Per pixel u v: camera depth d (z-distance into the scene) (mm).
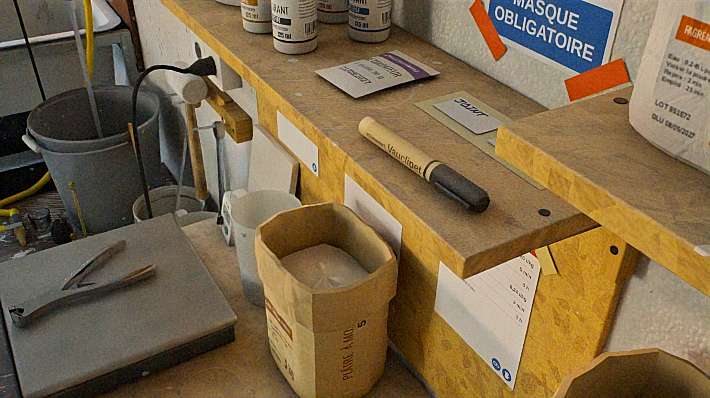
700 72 296
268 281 870
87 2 1868
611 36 512
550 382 684
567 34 549
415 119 570
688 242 270
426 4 706
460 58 682
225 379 966
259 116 1212
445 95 608
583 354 628
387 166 505
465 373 829
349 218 927
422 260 843
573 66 553
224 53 701
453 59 680
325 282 888
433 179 471
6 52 1780
